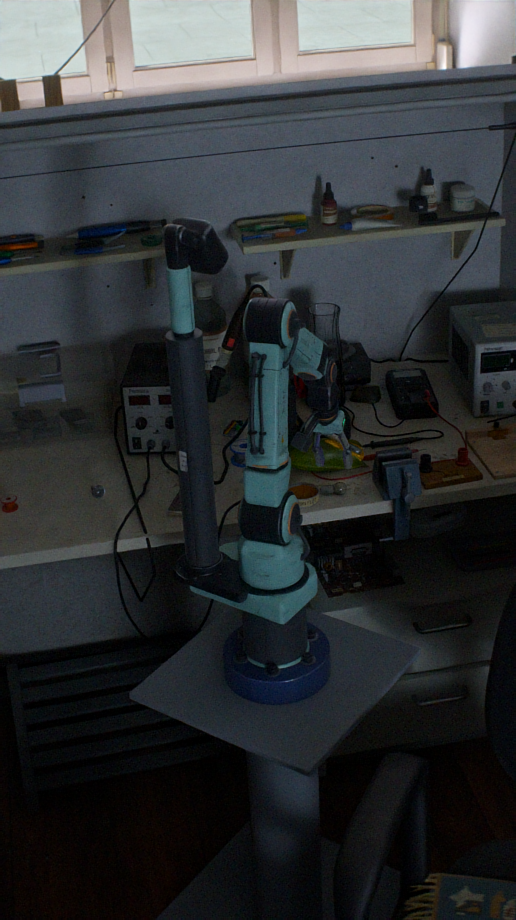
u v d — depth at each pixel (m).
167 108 2.071
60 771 2.573
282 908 2.139
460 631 2.478
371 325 2.641
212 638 2.048
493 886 1.738
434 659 2.499
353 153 2.461
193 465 1.789
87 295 2.497
